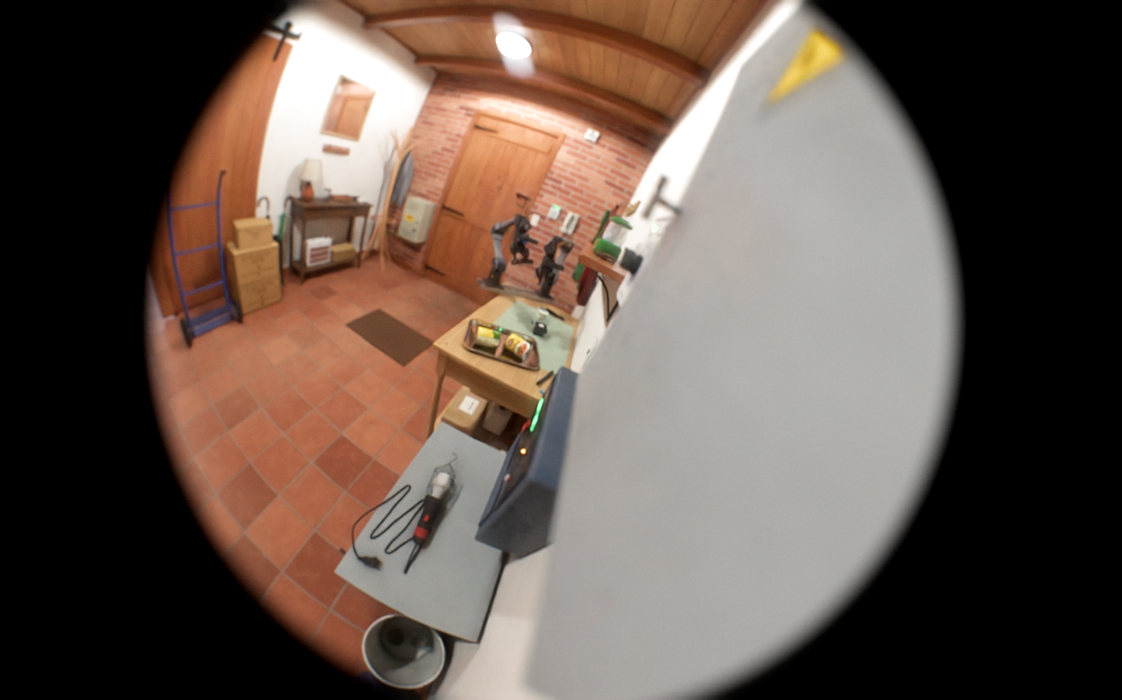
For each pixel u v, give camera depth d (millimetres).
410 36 1158
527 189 2432
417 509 497
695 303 137
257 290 1086
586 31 826
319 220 1783
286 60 510
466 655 247
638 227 1152
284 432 754
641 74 1156
